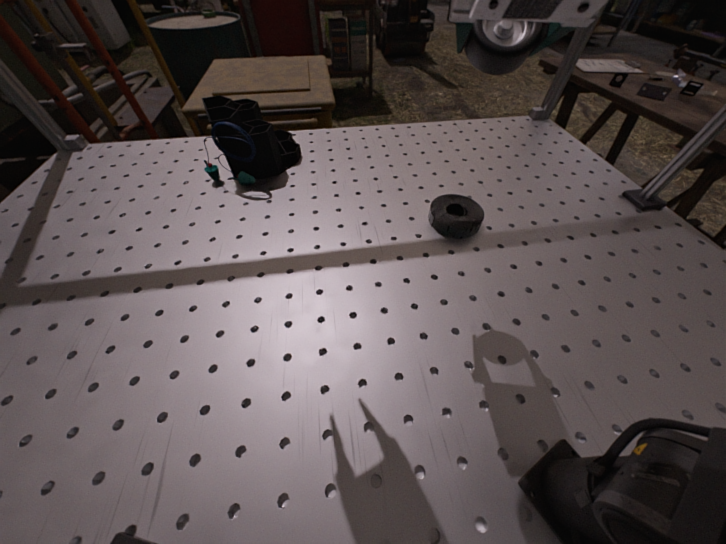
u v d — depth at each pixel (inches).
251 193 24.09
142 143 29.51
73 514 10.80
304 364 14.63
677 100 44.27
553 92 32.07
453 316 16.55
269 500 11.12
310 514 10.87
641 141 102.34
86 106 69.33
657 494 6.96
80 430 12.61
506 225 21.77
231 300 17.11
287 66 43.37
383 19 152.12
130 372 14.28
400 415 13.13
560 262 19.37
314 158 27.91
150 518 10.75
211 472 11.68
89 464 11.81
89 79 59.35
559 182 25.63
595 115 116.73
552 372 14.49
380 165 27.20
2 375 14.12
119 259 19.14
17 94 24.29
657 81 49.96
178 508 10.94
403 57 168.20
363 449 12.25
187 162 27.19
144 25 42.49
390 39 156.69
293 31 71.38
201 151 28.57
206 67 66.06
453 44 189.11
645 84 44.30
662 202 23.10
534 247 20.27
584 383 14.52
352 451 12.20
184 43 61.98
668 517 6.55
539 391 13.88
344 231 21.15
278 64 43.97
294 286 17.83
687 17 200.46
